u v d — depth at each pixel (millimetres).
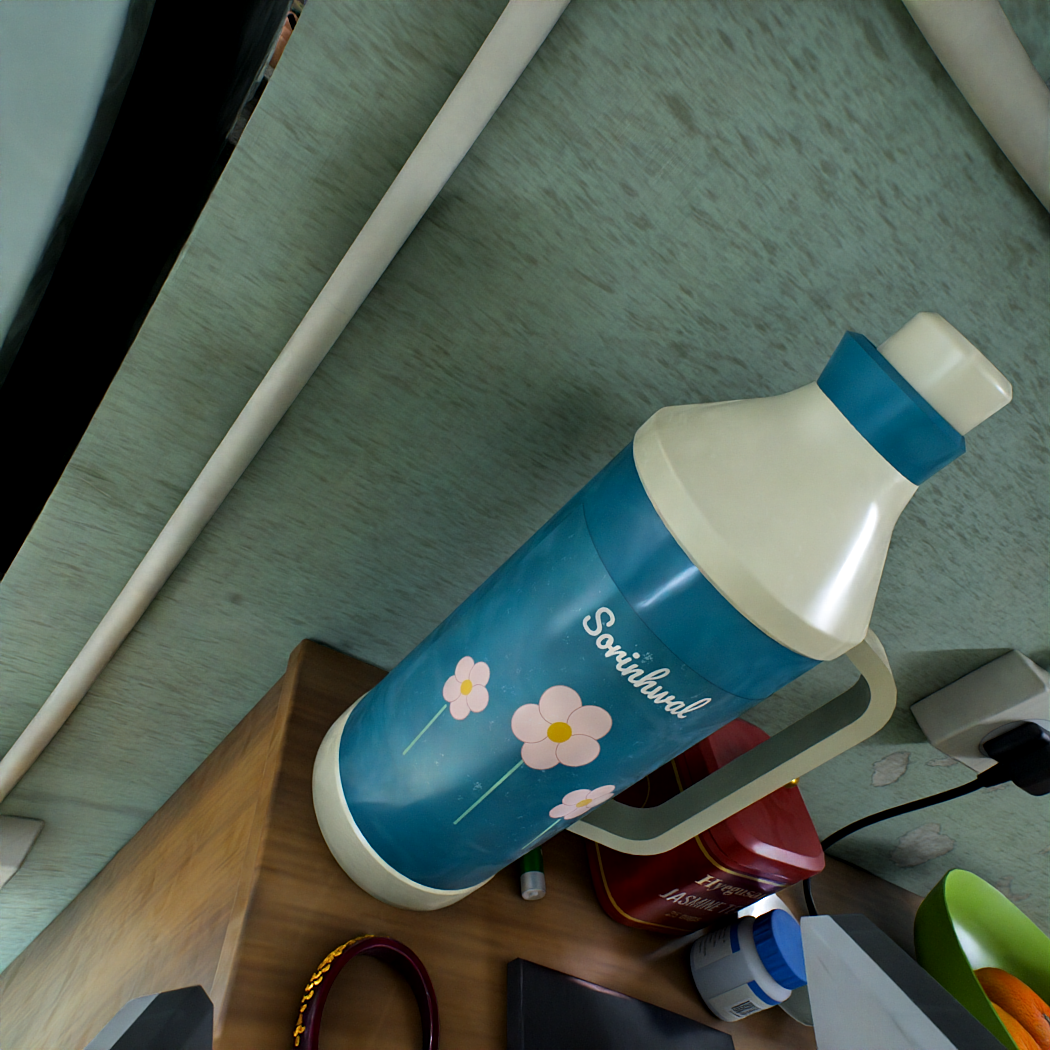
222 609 439
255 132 279
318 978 325
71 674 444
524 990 388
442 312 329
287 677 444
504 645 313
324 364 342
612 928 468
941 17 261
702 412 292
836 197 310
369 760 363
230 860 395
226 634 453
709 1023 472
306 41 262
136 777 544
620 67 274
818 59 278
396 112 278
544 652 299
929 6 260
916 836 696
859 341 264
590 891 475
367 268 298
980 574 468
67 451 1042
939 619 494
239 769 454
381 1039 338
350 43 263
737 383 364
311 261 311
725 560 255
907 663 523
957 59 270
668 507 266
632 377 358
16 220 313
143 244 601
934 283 338
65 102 289
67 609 430
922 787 638
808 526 257
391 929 372
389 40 263
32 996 572
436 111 279
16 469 641
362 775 365
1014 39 270
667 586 268
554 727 303
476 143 286
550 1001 394
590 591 286
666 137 290
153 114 384
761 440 269
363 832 365
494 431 372
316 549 414
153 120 391
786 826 455
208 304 320
